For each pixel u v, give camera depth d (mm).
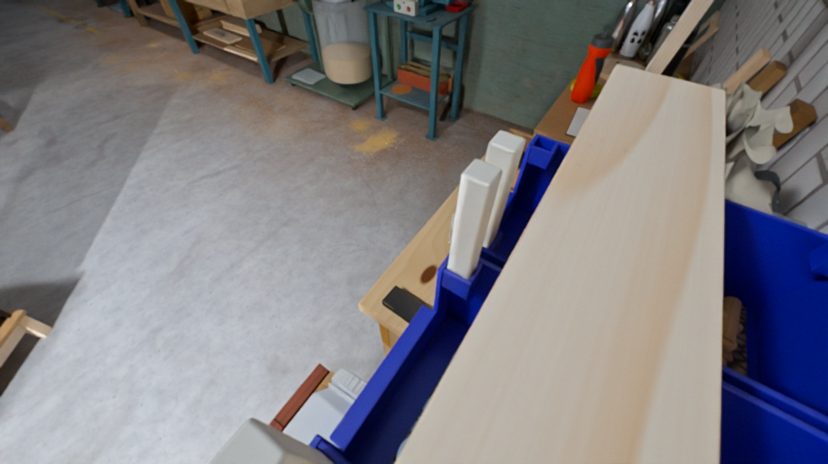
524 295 79
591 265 85
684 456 58
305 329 1435
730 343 156
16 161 2131
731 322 162
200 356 1349
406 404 155
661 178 108
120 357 1338
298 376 1308
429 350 172
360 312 1493
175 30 3667
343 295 1548
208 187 2009
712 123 132
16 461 1105
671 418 62
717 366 69
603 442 59
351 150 2285
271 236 1770
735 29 1090
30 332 1343
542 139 196
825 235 149
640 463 57
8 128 2333
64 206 1879
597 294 79
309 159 2210
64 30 3609
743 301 191
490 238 137
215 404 1235
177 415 1208
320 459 74
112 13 3991
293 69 3087
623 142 121
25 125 2400
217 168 2128
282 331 1427
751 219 162
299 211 1895
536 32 2057
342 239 1768
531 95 2333
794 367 150
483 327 73
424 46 2549
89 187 1986
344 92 2669
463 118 2590
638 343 71
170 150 2241
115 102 2635
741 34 986
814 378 139
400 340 151
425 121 2549
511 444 59
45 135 2324
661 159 115
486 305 77
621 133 125
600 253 87
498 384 65
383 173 2132
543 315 75
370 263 1670
